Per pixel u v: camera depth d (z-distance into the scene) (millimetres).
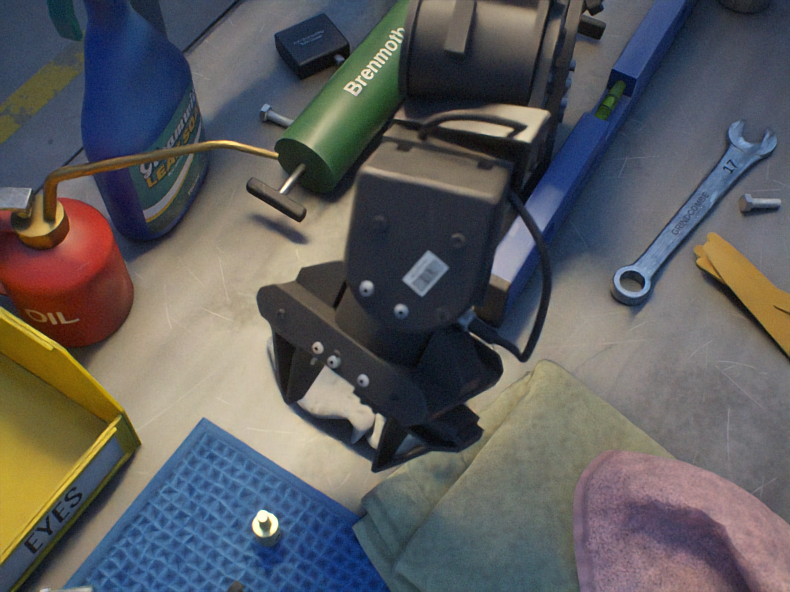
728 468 691
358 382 509
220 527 660
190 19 2079
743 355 736
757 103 860
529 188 802
